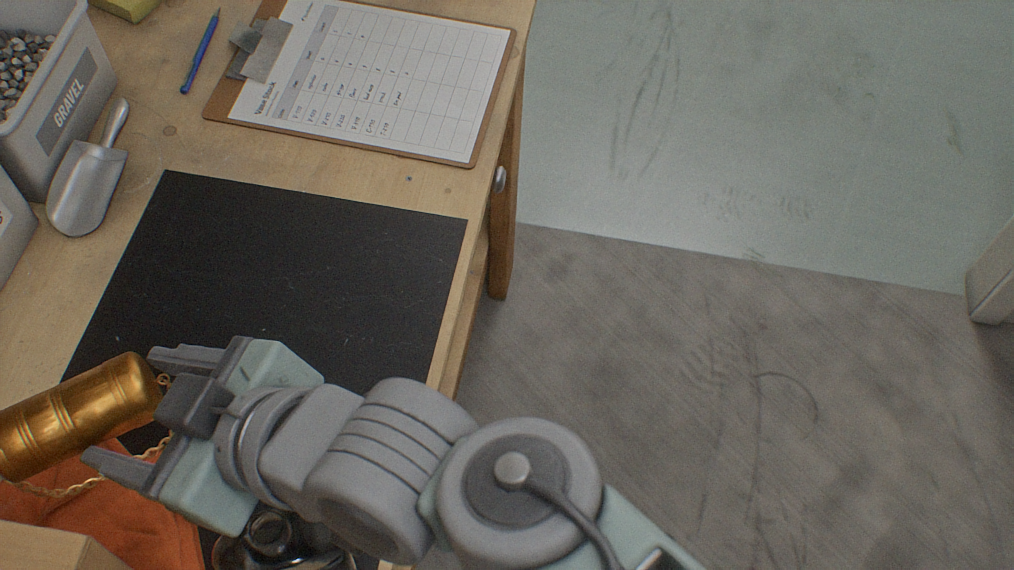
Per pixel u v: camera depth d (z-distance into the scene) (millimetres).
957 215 2096
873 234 2061
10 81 971
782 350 1899
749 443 1788
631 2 2443
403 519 426
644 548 388
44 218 955
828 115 2248
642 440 1785
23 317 893
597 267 1995
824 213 2089
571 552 389
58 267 924
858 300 1968
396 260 938
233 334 888
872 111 2259
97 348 876
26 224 924
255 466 488
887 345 1912
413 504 430
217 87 1054
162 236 946
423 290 920
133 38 1097
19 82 991
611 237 2038
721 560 1666
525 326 1912
